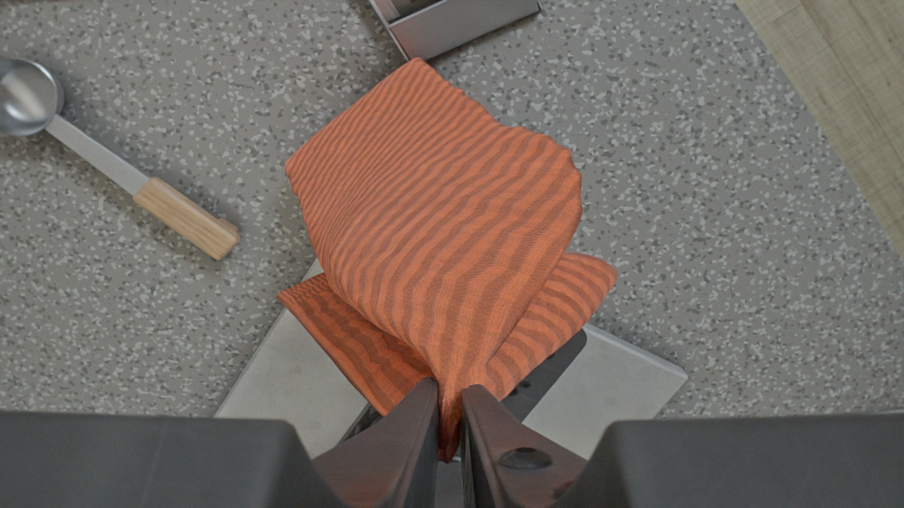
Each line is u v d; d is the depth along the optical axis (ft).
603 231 1.213
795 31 3.894
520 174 0.629
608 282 0.645
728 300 1.254
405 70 1.023
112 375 1.295
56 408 1.318
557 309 0.572
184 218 1.128
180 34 1.106
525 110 1.149
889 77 3.972
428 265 0.518
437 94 0.913
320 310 0.870
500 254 0.520
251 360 1.237
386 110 0.971
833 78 3.977
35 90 1.125
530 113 1.150
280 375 1.242
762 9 3.857
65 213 1.197
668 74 1.130
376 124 0.957
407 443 0.299
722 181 1.186
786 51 3.930
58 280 1.236
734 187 1.189
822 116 4.048
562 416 1.271
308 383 1.248
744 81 1.133
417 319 0.466
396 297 0.494
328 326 0.806
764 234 1.216
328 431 1.278
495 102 1.145
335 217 0.774
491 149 0.697
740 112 1.150
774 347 1.284
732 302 1.255
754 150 1.169
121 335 1.269
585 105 1.146
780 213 1.204
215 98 1.139
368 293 0.527
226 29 1.105
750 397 1.317
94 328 1.265
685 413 1.326
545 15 1.101
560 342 0.564
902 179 4.167
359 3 1.094
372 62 1.124
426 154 0.752
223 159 1.171
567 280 0.604
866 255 1.229
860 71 3.963
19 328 1.265
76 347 1.277
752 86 1.136
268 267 1.230
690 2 1.094
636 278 1.240
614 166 1.178
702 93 1.140
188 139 1.160
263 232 1.210
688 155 1.172
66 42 1.107
